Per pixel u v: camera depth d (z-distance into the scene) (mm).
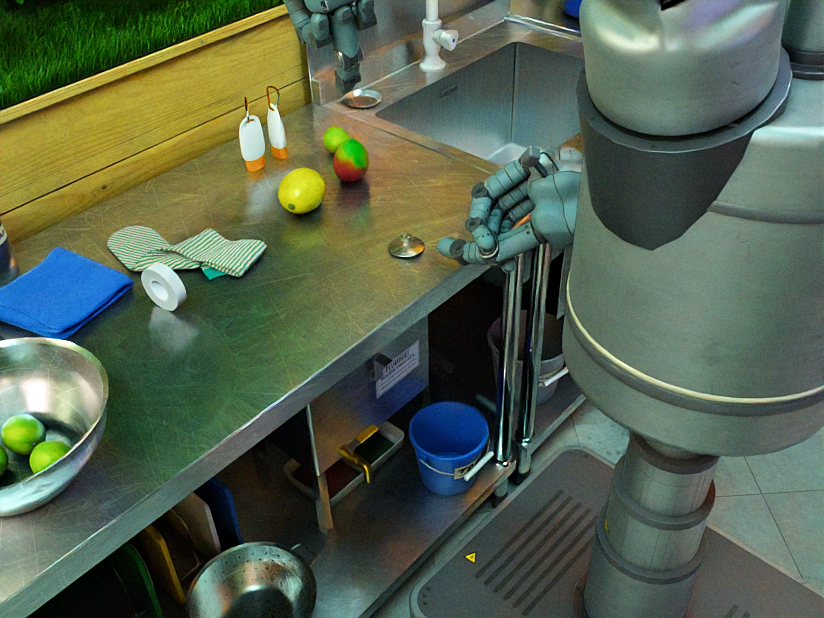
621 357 946
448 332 2259
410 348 1707
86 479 1016
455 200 1481
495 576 1540
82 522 967
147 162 1574
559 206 1187
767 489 2025
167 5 1600
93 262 1317
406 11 1910
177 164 1628
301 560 1613
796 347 855
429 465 1773
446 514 1800
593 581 1395
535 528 1620
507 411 1784
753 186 746
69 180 1465
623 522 1258
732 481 2047
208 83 1604
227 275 1328
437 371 2143
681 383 910
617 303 915
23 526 965
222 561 1629
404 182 1534
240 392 1124
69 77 1395
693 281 830
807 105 747
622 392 971
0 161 1358
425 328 1721
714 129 722
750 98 704
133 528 997
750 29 648
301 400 1149
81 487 1007
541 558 1566
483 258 1251
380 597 1659
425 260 1345
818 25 774
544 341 2094
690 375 899
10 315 1238
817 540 1911
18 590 901
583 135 805
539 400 2030
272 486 1871
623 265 883
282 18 1675
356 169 1490
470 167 1569
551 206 1187
